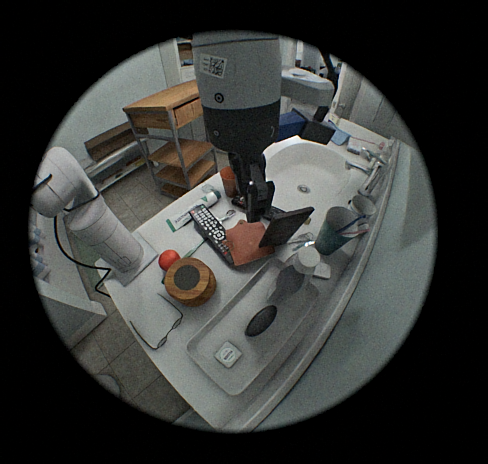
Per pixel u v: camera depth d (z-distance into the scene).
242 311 0.370
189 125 2.097
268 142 0.153
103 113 1.490
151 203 1.781
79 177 0.224
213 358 0.314
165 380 0.885
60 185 0.198
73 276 1.142
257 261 0.443
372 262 0.308
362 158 0.729
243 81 0.100
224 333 0.344
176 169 1.690
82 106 1.274
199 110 1.169
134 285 0.411
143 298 0.392
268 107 0.122
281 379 0.239
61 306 0.757
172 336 0.342
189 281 0.361
